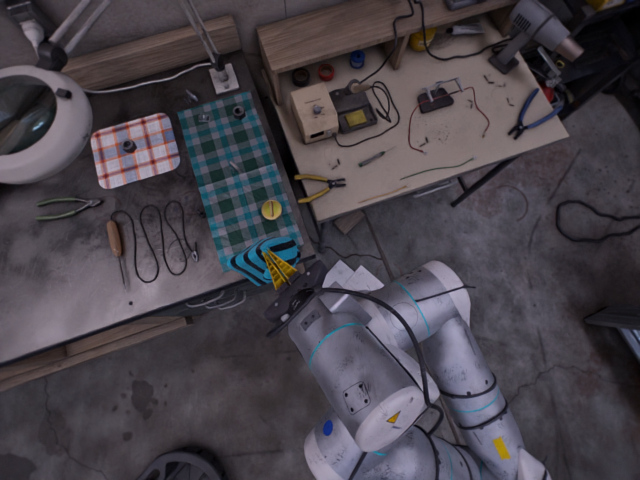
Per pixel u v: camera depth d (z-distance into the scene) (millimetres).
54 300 799
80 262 822
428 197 1822
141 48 869
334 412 472
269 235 838
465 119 1080
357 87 937
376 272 1721
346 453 438
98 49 870
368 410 344
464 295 561
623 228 1781
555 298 1691
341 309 450
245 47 1023
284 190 868
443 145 1057
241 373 1601
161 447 1523
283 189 869
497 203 1814
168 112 924
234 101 933
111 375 1597
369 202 1010
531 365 1612
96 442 1527
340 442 443
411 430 523
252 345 1632
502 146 1056
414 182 1026
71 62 858
